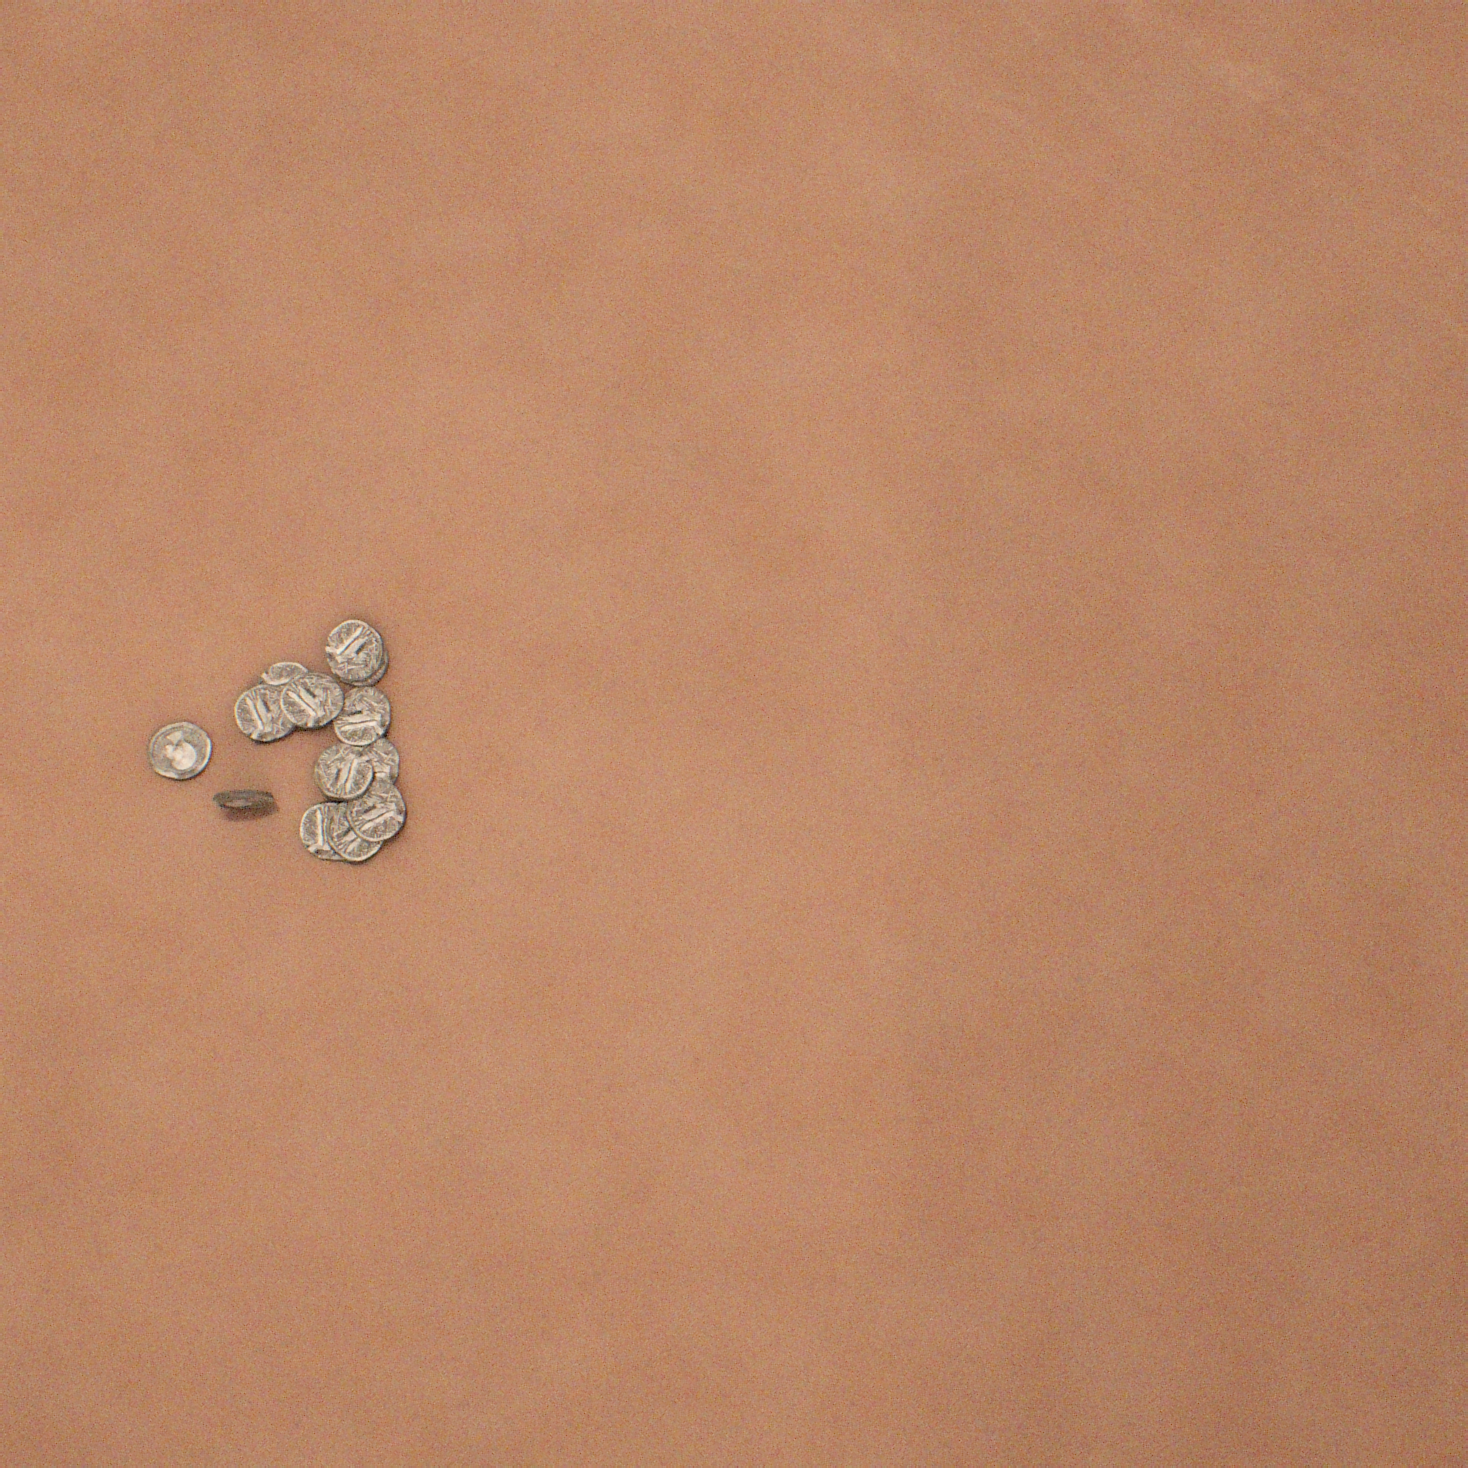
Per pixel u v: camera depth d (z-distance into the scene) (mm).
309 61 1327
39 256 1316
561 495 1302
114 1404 1253
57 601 1297
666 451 1304
